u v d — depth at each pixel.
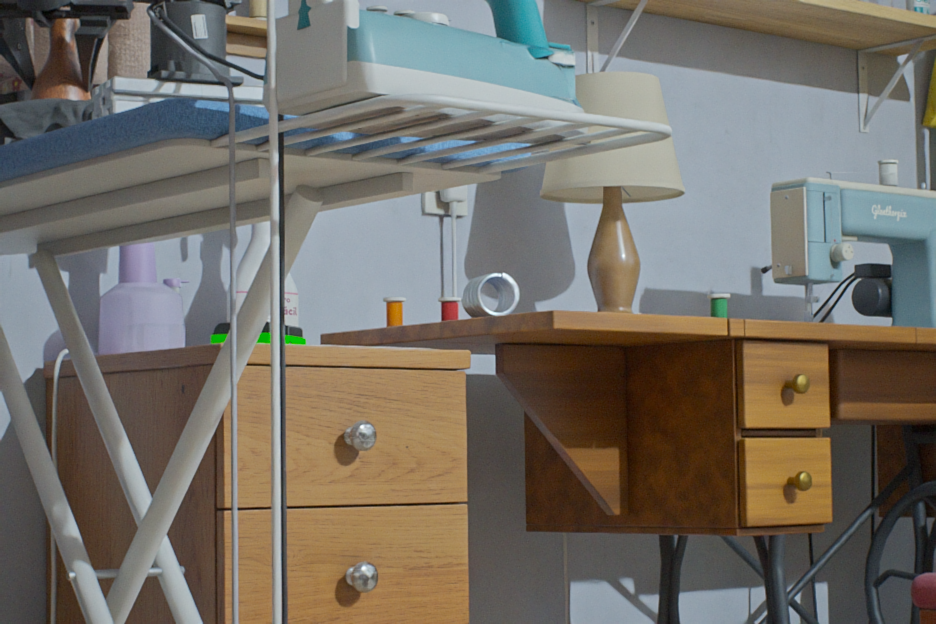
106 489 2.420
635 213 3.204
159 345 2.489
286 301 2.645
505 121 1.515
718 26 3.347
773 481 2.593
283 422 1.533
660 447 2.680
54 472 1.948
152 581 2.332
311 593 2.287
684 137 3.282
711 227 3.306
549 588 3.044
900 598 3.533
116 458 2.009
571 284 3.111
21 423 1.974
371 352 2.355
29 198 1.850
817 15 3.275
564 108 1.607
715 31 3.342
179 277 2.688
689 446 2.639
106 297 2.503
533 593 3.025
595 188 3.017
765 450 2.587
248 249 2.648
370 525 2.343
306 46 1.477
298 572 2.278
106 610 1.864
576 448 2.667
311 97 1.478
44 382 2.558
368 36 1.451
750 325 2.565
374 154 1.638
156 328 2.489
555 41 3.124
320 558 2.298
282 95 1.499
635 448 2.715
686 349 2.650
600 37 3.183
